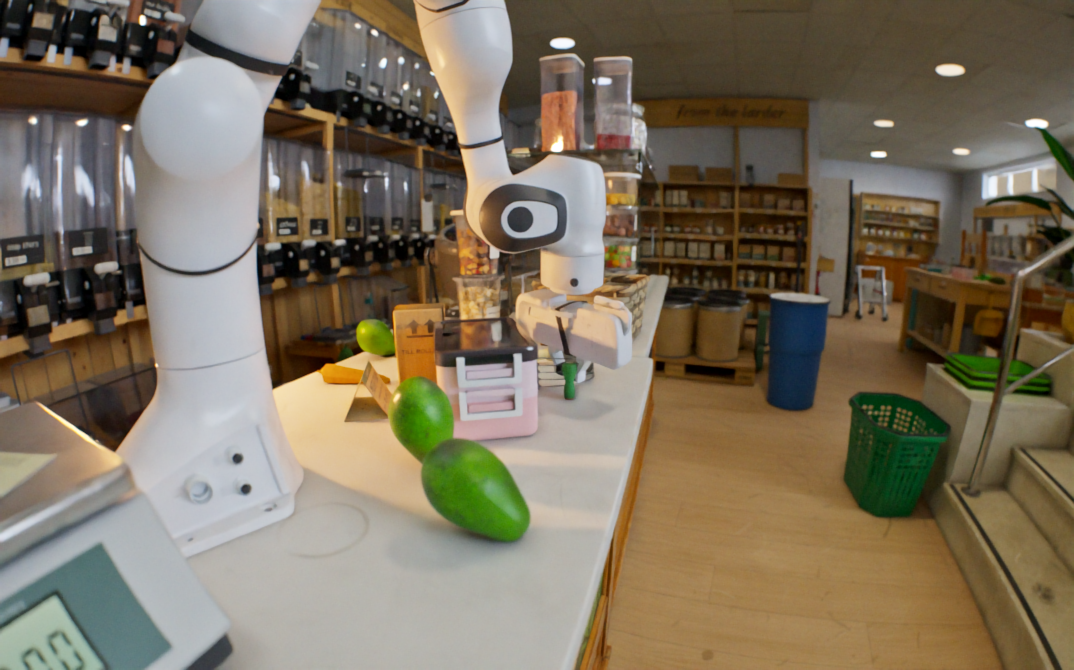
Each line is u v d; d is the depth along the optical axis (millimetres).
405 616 262
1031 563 838
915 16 2139
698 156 5297
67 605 120
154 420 304
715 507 1737
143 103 214
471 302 989
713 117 5052
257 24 296
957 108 3609
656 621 1172
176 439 300
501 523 331
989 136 4170
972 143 4707
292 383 719
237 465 330
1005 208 5232
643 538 1572
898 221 7587
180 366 313
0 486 123
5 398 739
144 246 282
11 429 182
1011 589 781
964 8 1796
